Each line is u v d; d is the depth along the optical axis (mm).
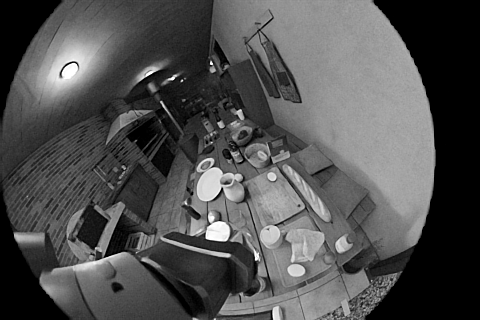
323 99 695
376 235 319
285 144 748
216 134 1807
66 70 488
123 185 1997
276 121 1969
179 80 6578
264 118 2042
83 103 1378
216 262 75
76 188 1342
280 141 740
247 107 1929
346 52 281
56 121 907
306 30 418
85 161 1728
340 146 712
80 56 553
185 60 3539
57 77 444
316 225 409
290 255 370
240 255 85
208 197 894
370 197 441
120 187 1923
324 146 949
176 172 3276
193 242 108
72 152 1452
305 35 458
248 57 1516
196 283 52
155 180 3083
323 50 421
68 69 504
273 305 495
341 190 559
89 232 807
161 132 4367
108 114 2609
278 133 1588
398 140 172
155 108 5851
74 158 1475
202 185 1047
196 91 8594
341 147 703
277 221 514
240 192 689
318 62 528
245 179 873
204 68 7221
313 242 339
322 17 244
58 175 1031
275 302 512
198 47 2895
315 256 304
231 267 78
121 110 2793
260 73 1421
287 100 1267
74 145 1530
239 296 317
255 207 641
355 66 281
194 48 2828
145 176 2748
